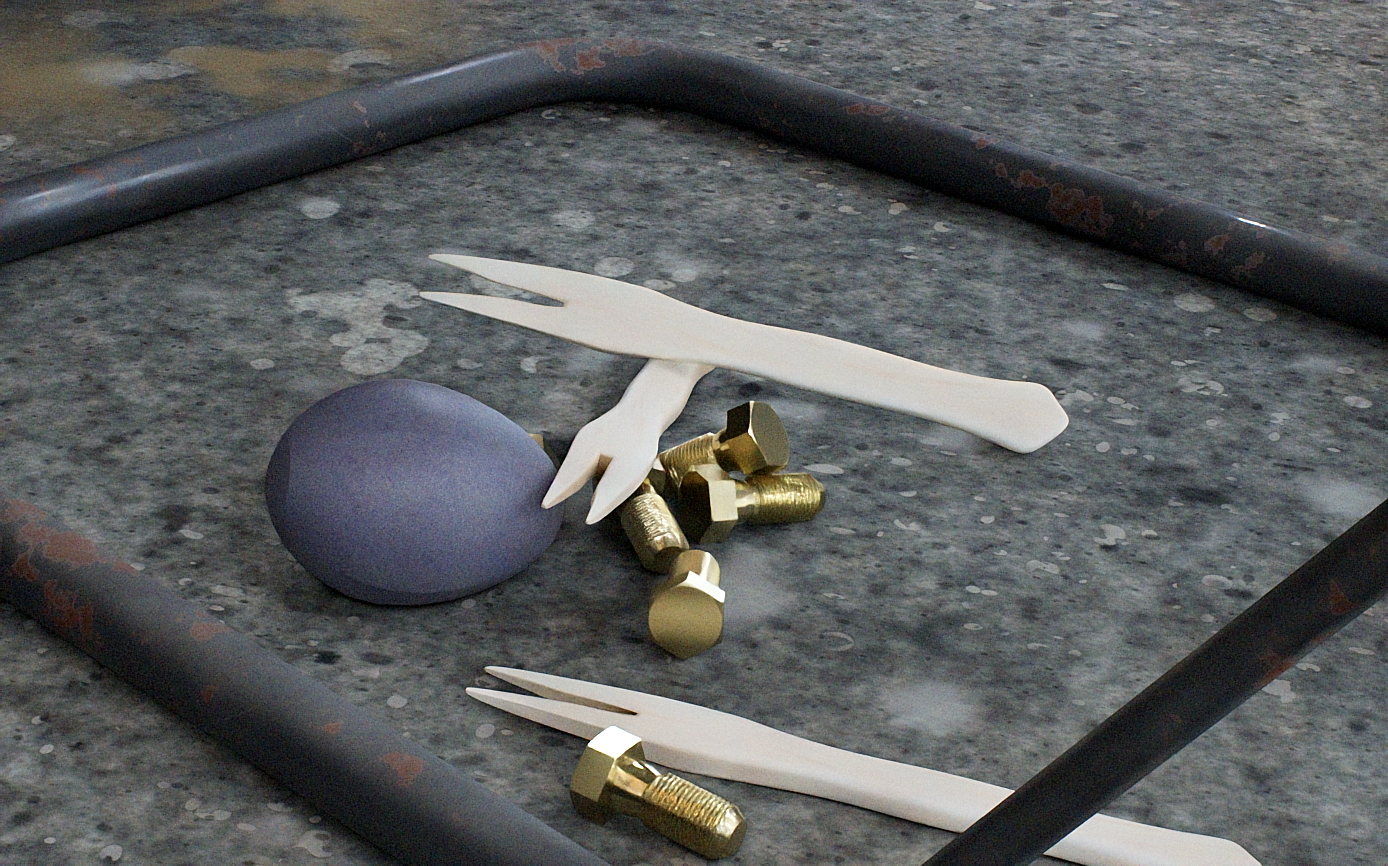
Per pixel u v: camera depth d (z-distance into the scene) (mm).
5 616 769
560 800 709
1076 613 812
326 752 684
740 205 1074
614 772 694
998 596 818
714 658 776
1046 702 767
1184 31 1304
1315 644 492
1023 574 831
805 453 891
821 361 898
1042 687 774
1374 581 477
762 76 1133
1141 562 842
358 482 754
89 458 855
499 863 649
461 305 897
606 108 1159
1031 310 1005
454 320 962
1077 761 528
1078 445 910
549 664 767
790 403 923
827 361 898
